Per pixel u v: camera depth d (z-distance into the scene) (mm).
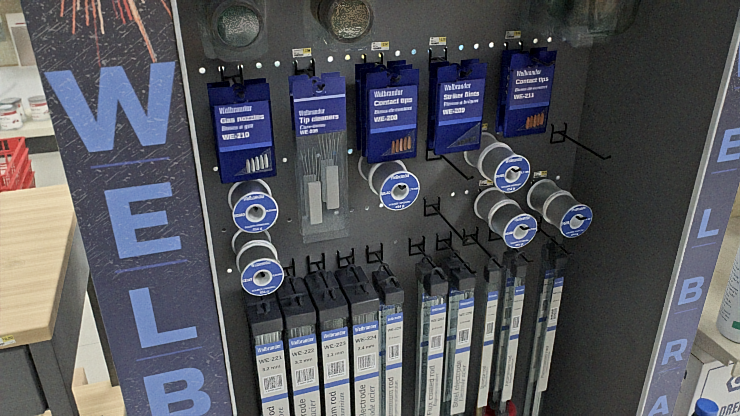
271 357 943
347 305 944
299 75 815
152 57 552
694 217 857
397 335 1013
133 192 600
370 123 844
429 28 905
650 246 943
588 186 1068
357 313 956
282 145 915
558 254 1062
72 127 557
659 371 989
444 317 1028
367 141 858
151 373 697
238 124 788
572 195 1117
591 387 1151
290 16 838
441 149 898
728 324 1113
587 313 1127
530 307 1223
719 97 778
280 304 948
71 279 899
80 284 956
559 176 1101
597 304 1094
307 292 975
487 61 958
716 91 786
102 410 1163
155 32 544
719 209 866
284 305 944
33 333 708
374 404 1055
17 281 789
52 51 526
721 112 788
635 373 1023
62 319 808
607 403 1110
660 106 880
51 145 3566
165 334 681
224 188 917
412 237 1061
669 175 884
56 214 951
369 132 850
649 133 909
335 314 944
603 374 1109
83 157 571
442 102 863
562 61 999
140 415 718
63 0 512
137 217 612
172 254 641
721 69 773
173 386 714
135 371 690
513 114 941
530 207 1089
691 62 816
